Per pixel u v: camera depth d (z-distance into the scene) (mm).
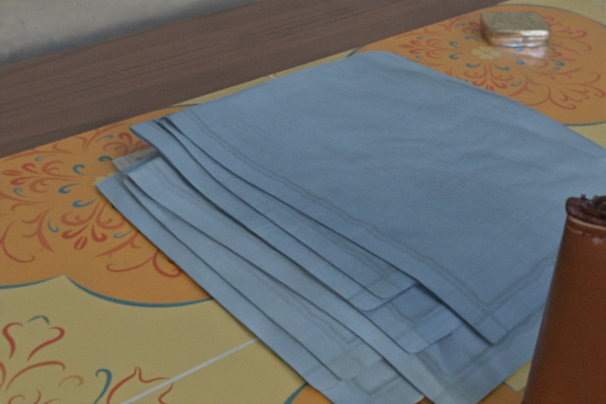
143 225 356
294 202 353
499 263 331
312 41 506
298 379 295
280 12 537
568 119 442
